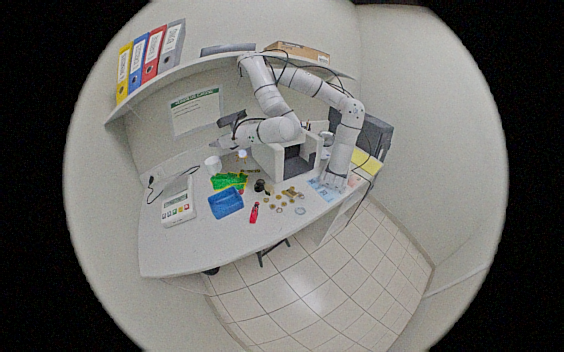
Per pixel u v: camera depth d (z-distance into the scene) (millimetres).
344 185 523
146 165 435
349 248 1049
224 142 448
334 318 491
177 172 601
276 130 313
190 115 506
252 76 304
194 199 474
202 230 374
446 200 437
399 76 549
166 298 150
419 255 704
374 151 819
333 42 567
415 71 311
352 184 592
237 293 691
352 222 1284
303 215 459
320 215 471
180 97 399
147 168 448
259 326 447
